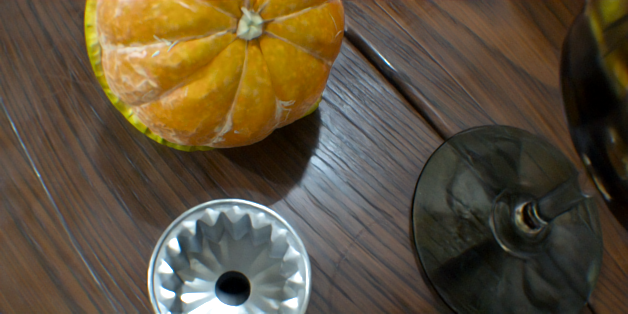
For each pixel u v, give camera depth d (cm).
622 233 15.8
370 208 15.0
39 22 16.2
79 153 14.4
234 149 15.2
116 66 10.8
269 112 11.9
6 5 16.3
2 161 13.9
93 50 11.4
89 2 11.3
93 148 14.5
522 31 19.0
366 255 14.4
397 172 15.6
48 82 15.2
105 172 14.3
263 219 10.2
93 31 11.3
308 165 15.3
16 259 12.8
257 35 10.9
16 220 13.2
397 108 16.6
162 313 9.1
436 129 16.8
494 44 18.4
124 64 10.6
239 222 10.2
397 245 14.6
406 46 17.7
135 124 12.6
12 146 14.1
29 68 15.3
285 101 12.1
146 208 14.0
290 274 10.8
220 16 10.3
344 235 14.5
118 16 10.1
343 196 15.0
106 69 11.3
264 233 10.6
